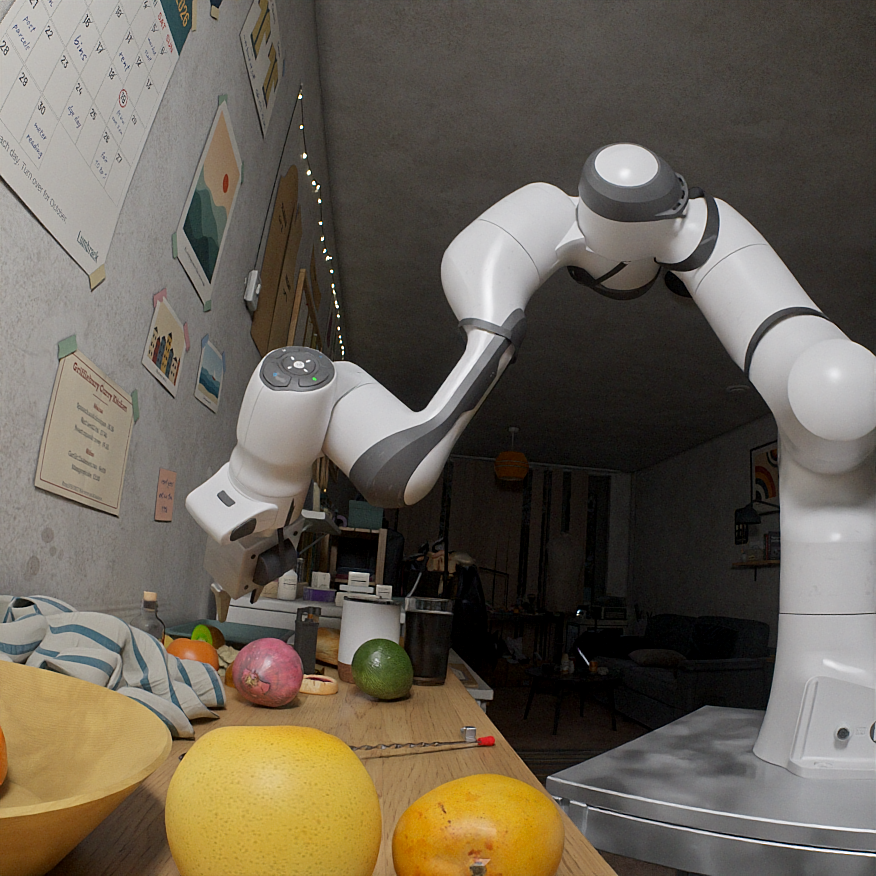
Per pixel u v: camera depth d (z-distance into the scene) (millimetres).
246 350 1281
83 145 485
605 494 7116
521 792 235
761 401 4172
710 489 5265
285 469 576
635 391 4232
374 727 545
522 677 5830
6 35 319
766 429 4454
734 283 586
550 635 6539
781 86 1422
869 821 306
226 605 708
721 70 1417
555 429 5444
